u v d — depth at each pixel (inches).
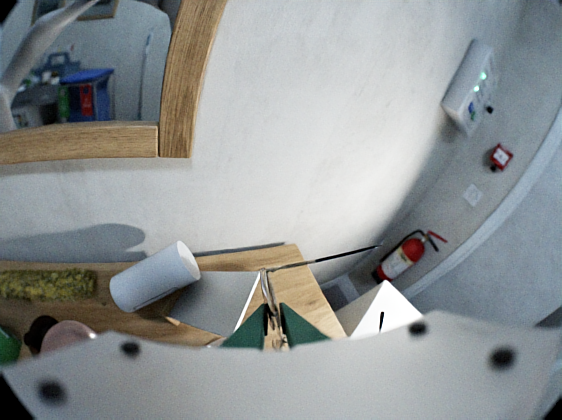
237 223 15.85
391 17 7.56
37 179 4.95
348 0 6.40
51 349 2.65
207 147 10.02
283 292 16.11
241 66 7.66
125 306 8.29
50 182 5.68
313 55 8.48
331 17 7.03
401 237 39.75
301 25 7.02
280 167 13.47
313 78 9.53
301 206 17.98
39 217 6.01
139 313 9.80
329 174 16.33
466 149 26.29
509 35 9.78
